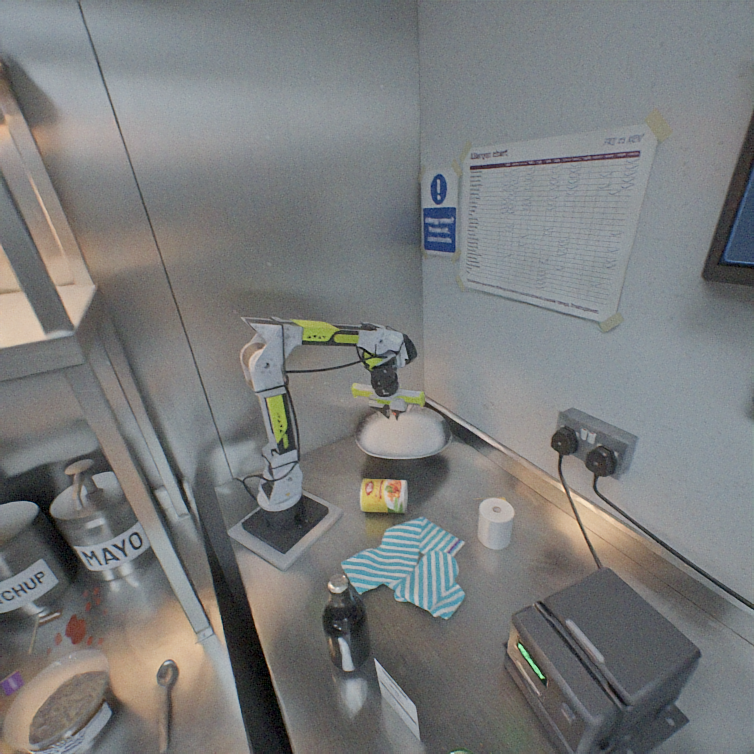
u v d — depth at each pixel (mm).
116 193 707
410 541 831
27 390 747
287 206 867
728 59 467
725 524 624
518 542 821
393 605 710
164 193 743
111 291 757
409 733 542
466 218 905
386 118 908
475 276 935
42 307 408
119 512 751
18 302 589
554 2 613
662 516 712
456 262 988
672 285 589
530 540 824
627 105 570
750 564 609
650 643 511
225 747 539
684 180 538
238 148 778
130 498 531
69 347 419
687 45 495
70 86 627
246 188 812
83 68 627
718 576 657
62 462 824
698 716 543
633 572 746
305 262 936
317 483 1022
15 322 480
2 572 674
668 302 600
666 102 530
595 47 583
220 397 951
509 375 944
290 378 1031
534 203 741
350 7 788
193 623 668
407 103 920
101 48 629
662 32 512
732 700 557
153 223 752
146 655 654
